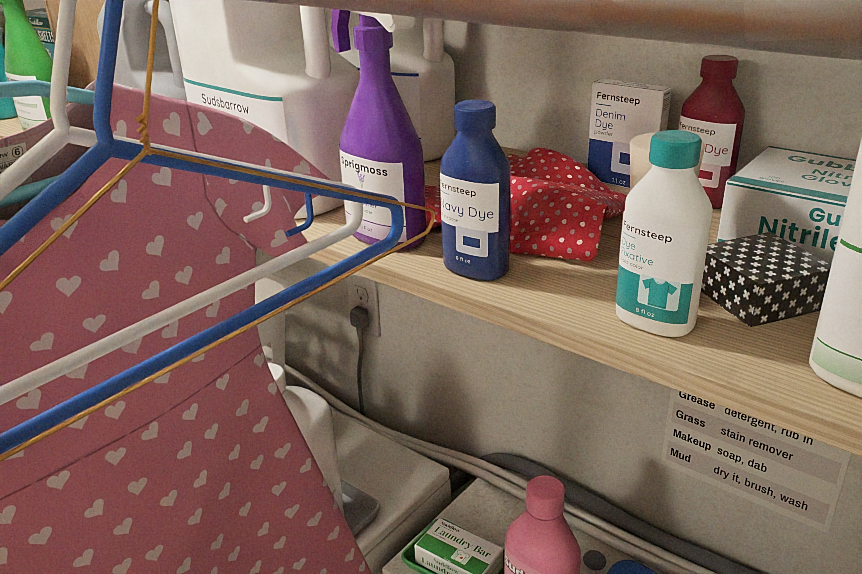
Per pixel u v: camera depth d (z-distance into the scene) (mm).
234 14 740
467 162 628
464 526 1118
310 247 542
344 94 787
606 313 618
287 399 916
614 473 1118
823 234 656
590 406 1096
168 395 561
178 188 517
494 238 650
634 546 1058
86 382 503
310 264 1381
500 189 632
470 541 1041
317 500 753
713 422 975
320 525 766
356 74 800
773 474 950
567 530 863
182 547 617
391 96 682
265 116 757
